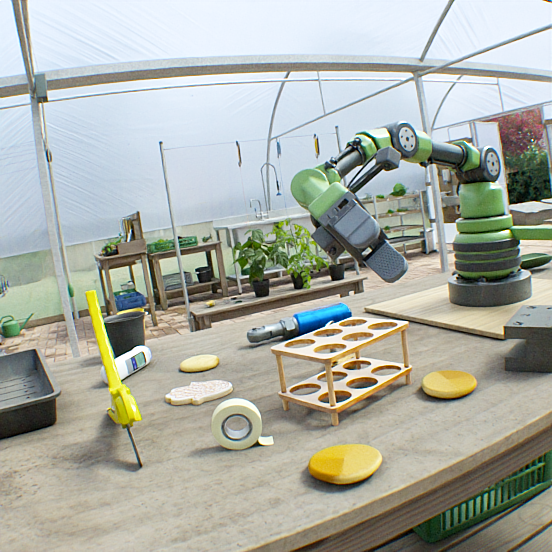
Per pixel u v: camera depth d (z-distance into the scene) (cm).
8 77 271.0
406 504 46.8
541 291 96.4
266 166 718.2
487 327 79.5
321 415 59.8
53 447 59.2
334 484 43.8
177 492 45.9
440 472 43.0
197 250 629.3
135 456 54.9
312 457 47.0
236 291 681.5
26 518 42.4
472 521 104.8
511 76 435.0
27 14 240.2
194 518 41.1
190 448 55.5
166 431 61.2
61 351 466.8
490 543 97.6
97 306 62.0
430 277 138.4
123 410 48.6
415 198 764.2
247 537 37.5
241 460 51.2
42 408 65.2
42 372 84.5
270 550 36.8
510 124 1459.0
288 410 62.9
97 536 39.2
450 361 70.3
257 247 353.8
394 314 100.2
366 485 42.6
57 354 455.7
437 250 790.9
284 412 62.4
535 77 445.5
